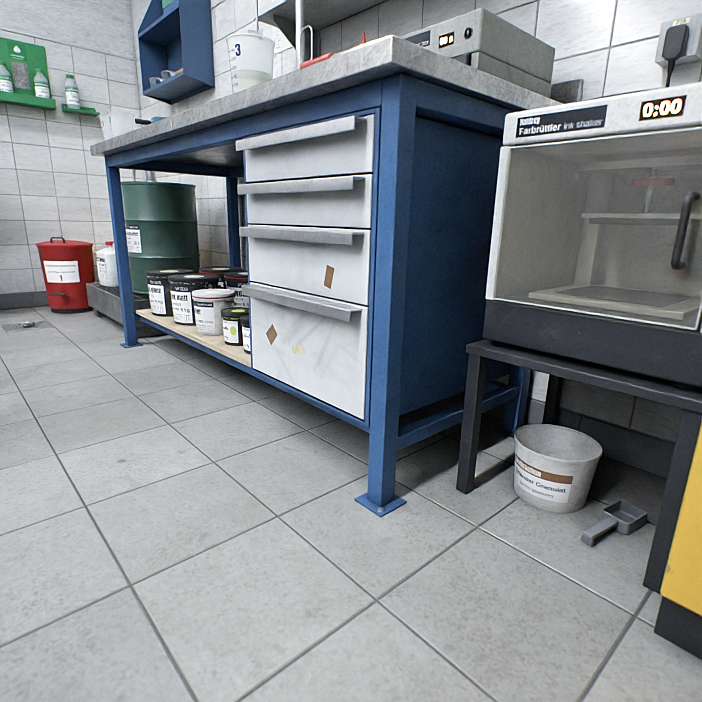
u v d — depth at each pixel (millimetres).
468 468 1071
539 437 1153
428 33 1018
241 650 683
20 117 2880
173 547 892
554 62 1215
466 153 1029
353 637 709
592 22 1136
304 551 889
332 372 1066
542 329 904
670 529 775
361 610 760
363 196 901
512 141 888
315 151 984
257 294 1192
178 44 2717
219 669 653
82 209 3206
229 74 2376
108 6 3057
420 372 1090
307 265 1070
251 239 1234
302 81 911
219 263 2797
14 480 1102
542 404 1392
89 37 3025
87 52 3034
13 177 2919
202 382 1783
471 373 1021
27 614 735
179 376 1843
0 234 2937
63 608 748
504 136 898
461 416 1177
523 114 864
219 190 2650
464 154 1026
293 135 977
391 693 626
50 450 1245
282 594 786
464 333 1179
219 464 1195
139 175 3400
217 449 1272
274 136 1027
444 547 910
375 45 762
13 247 2995
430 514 1011
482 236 1140
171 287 1916
